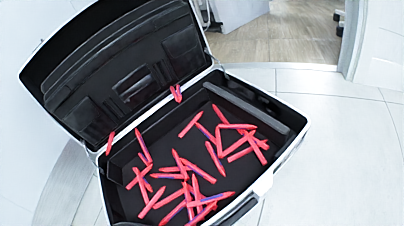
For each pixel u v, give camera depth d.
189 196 0.291
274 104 0.326
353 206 0.160
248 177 0.291
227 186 0.294
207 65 0.469
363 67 0.265
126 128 0.408
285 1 1.019
